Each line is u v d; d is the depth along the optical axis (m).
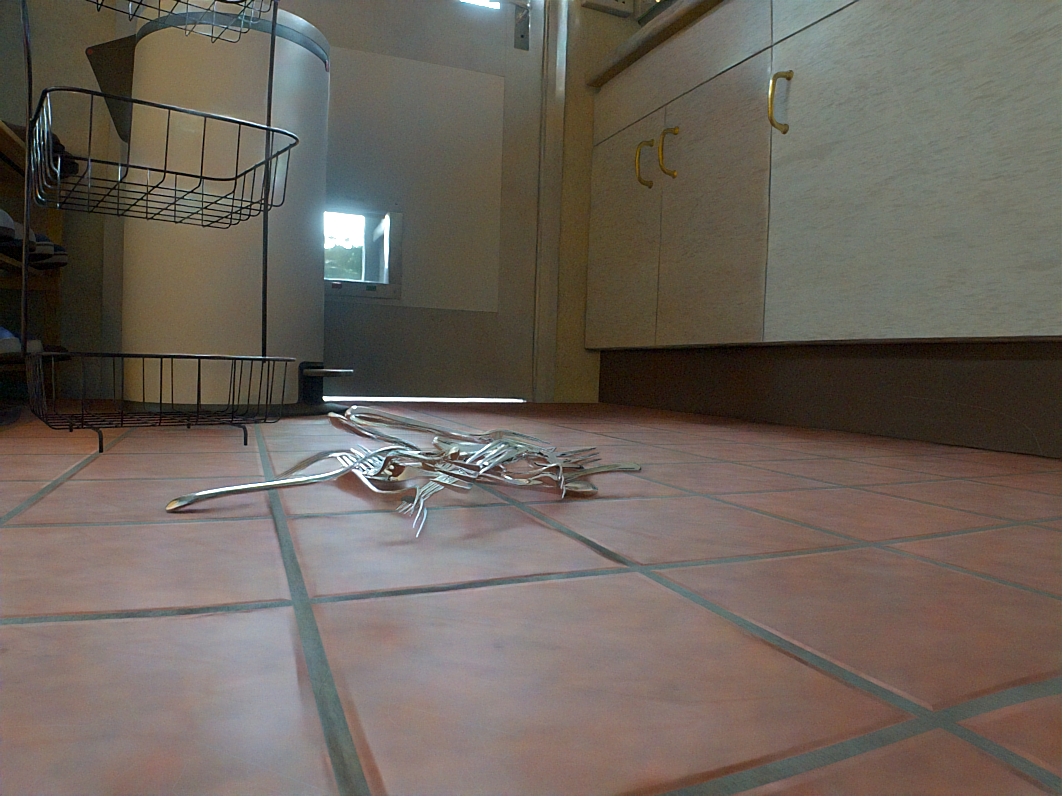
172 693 0.180
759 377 1.301
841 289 1.062
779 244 1.186
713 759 0.158
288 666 0.202
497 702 0.184
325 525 0.378
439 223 1.691
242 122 0.668
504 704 0.183
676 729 0.172
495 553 0.331
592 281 1.813
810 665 0.212
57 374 1.350
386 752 0.158
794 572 0.315
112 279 1.414
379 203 1.623
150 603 0.247
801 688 0.196
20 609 0.230
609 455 0.727
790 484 0.570
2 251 1.070
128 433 0.796
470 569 0.304
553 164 1.777
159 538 0.338
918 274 0.933
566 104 1.794
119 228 1.412
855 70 1.021
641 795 0.144
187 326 1.062
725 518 0.429
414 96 1.646
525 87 1.750
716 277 1.343
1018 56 0.795
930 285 0.916
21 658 0.192
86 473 0.514
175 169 1.047
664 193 1.509
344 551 0.327
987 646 0.224
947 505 0.488
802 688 0.196
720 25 1.322
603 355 1.855
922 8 0.908
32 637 0.208
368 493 0.475
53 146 1.155
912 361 0.998
